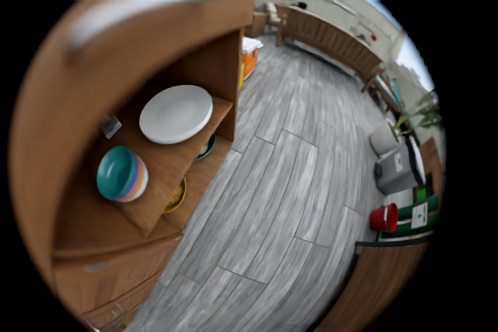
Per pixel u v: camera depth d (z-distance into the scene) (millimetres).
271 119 856
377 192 614
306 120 865
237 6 110
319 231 562
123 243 166
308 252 519
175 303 397
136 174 235
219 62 297
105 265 92
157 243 277
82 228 105
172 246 392
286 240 558
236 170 712
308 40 1177
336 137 813
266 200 647
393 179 445
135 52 63
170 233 380
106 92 61
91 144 363
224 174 704
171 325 301
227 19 120
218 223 603
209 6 81
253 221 606
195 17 82
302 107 920
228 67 301
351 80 1334
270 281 468
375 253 272
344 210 595
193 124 343
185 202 531
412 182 261
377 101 1219
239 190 669
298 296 401
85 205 159
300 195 651
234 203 643
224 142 645
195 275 488
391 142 533
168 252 388
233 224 601
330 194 644
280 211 622
